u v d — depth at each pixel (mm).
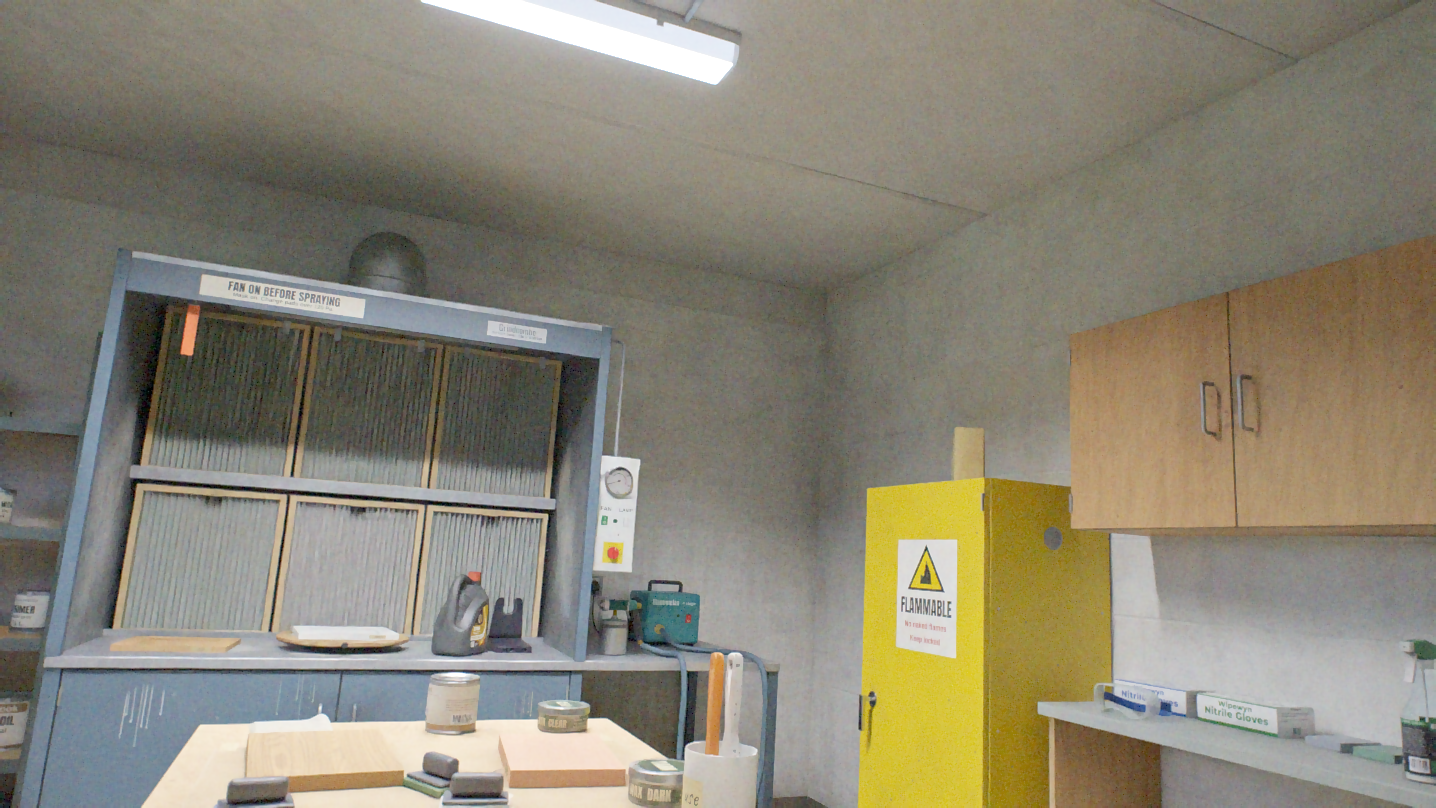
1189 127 2622
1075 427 2492
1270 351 1986
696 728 3972
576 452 3352
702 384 4211
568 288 4009
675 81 2609
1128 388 2338
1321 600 2111
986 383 3324
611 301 4083
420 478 3401
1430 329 1695
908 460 3724
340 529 3270
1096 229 2911
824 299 4549
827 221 3600
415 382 3436
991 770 2419
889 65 2462
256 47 2557
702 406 4195
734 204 3483
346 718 2684
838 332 4400
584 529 3055
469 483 3466
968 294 3487
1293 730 2000
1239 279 2411
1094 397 2441
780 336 4416
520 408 3594
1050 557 2601
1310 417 1886
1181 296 2576
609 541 3090
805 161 3077
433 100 2803
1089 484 2420
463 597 2978
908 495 2874
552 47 2470
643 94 2693
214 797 1147
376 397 3381
